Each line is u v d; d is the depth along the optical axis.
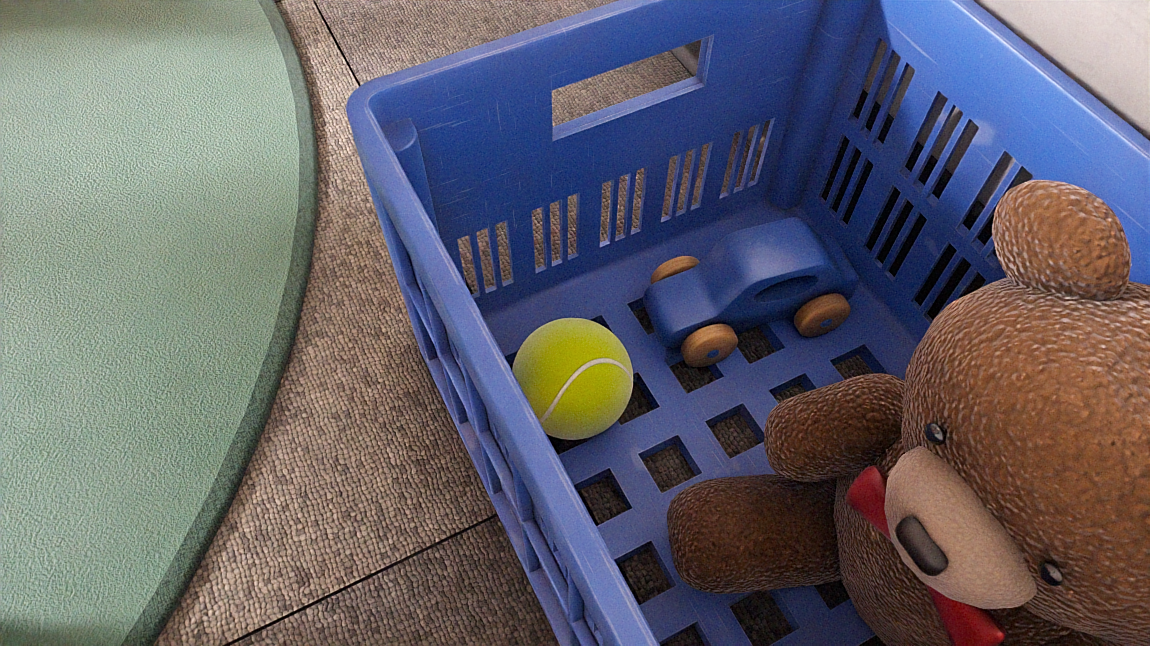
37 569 0.418
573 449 0.449
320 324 0.508
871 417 0.328
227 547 0.430
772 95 0.461
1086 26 0.342
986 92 0.369
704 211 0.523
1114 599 0.215
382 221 0.378
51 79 0.623
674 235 0.528
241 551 0.429
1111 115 0.326
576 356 0.406
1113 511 0.205
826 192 0.548
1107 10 0.332
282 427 0.469
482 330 0.269
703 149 0.592
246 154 0.580
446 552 0.429
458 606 0.414
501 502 0.419
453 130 0.367
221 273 0.522
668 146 0.452
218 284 0.517
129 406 0.469
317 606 0.414
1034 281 0.240
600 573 0.225
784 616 0.412
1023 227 0.236
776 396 0.481
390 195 0.302
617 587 0.223
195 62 0.635
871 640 0.405
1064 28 0.352
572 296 0.505
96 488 0.442
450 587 0.419
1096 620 0.226
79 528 0.430
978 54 0.365
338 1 0.687
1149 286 0.236
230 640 0.404
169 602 0.409
